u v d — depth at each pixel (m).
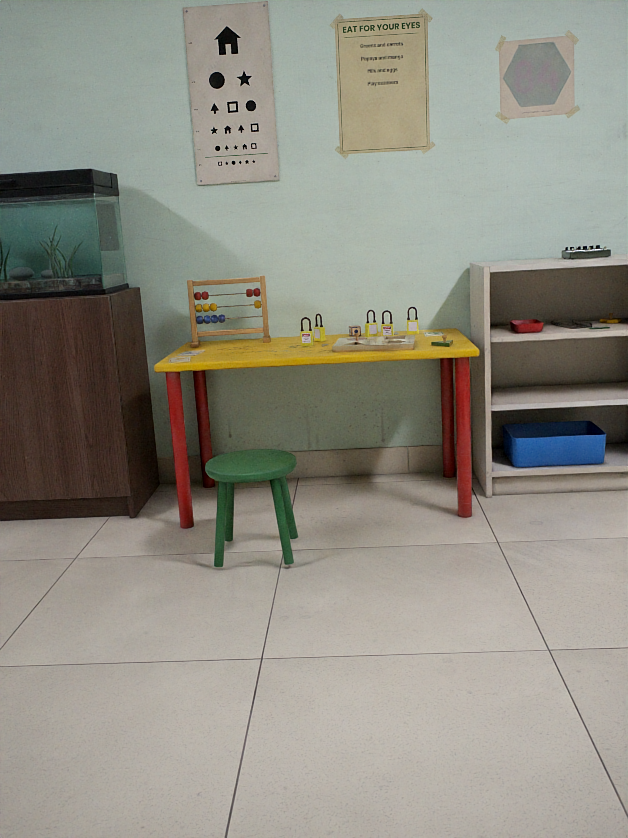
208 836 1.232
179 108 2.748
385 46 2.677
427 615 1.887
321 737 1.457
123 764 1.414
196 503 2.780
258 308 2.766
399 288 2.844
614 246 2.782
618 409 2.865
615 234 2.773
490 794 1.287
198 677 1.680
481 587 2.015
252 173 2.777
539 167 2.737
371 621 1.875
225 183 2.789
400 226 2.799
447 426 2.856
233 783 1.348
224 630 1.873
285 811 1.276
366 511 2.603
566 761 1.354
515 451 2.654
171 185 2.803
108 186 2.653
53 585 2.180
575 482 2.659
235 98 2.727
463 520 2.475
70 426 2.589
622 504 2.530
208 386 2.949
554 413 2.878
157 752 1.442
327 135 2.745
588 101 2.686
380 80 2.700
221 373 2.937
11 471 2.630
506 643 1.742
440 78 2.691
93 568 2.275
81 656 1.793
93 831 1.257
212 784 1.349
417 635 1.798
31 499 2.648
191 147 2.773
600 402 2.584
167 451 3.009
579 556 2.164
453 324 2.862
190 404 2.966
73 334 2.525
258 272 2.854
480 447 2.742
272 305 2.876
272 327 2.893
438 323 2.864
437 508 2.592
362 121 2.730
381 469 2.977
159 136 2.770
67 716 1.568
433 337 2.640
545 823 1.218
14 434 2.603
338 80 2.705
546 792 1.284
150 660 1.759
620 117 2.692
